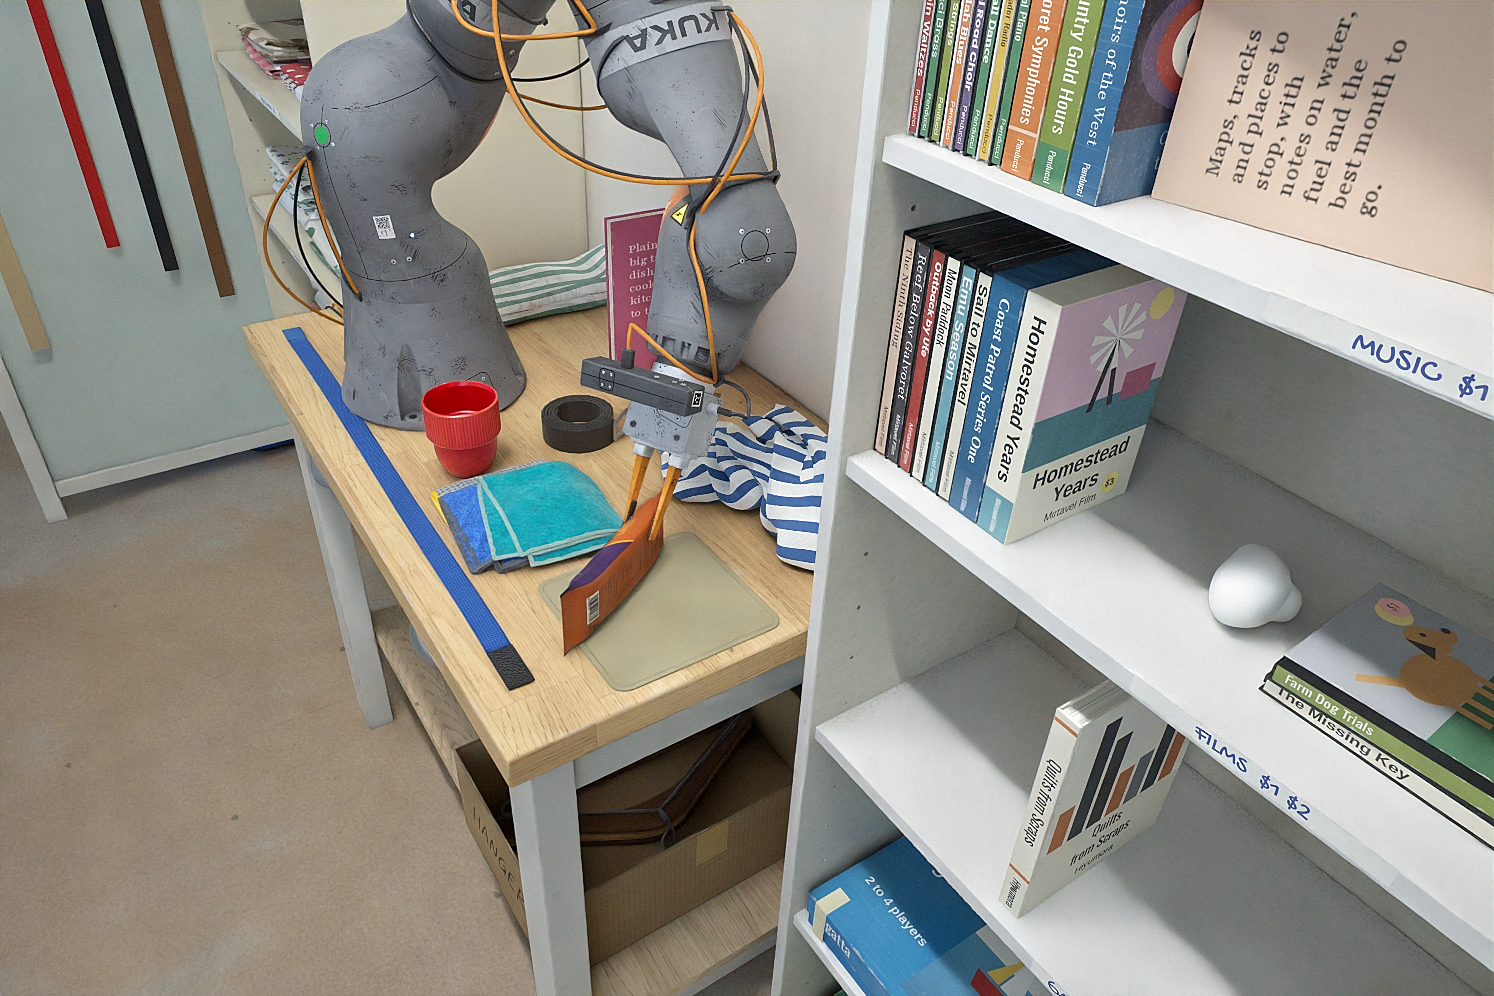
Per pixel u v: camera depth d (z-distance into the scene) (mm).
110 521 2432
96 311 2259
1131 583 729
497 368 1342
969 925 1149
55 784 1808
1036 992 1088
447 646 989
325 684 2029
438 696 1717
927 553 989
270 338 1503
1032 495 744
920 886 1187
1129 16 545
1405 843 555
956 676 1096
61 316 2226
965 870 900
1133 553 758
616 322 1342
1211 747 618
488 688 946
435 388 1201
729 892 1435
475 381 1216
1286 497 828
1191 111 581
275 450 2711
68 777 1821
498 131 1639
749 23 1265
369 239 1189
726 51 950
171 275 2308
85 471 2412
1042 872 839
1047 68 597
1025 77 611
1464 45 484
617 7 911
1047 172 618
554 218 1770
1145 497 819
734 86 950
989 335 708
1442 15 485
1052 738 758
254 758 1871
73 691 1988
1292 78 539
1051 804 781
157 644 2102
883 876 1196
